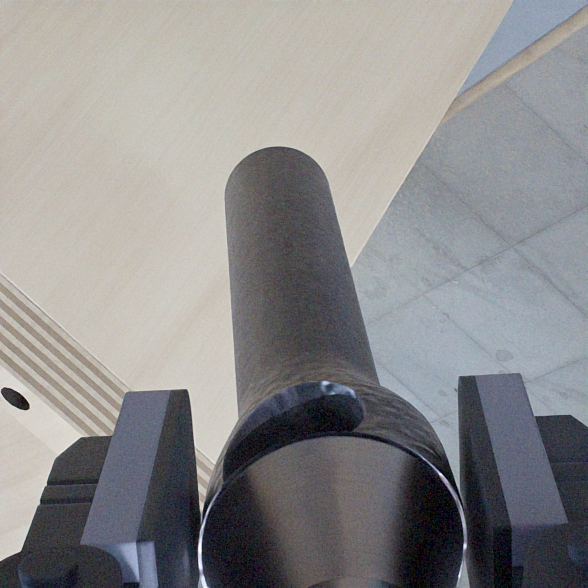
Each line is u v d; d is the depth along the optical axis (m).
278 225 0.225
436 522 0.154
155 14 0.345
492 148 1.845
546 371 2.116
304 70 0.367
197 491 0.172
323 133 0.365
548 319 2.031
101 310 0.317
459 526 0.160
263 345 0.192
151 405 0.161
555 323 2.030
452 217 1.972
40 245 0.312
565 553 0.125
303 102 0.364
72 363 0.309
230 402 0.329
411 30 0.391
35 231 0.313
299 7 0.371
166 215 0.332
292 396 0.177
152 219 0.330
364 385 0.174
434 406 2.309
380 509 0.150
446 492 0.159
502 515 0.134
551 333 2.050
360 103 0.374
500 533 0.132
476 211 1.942
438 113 0.389
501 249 1.973
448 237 2.005
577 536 0.125
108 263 0.321
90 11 0.335
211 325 0.331
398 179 0.375
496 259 1.992
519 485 0.139
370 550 0.145
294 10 0.370
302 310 0.197
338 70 0.373
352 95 0.373
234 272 0.223
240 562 0.151
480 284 2.045
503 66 0.630
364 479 0.152
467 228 1.974
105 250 0.321
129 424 0.157
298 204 0.234
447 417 2.314
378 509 0.149
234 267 0.225
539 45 0.612
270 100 0.358
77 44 0.331
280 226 0.225
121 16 0.340
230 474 0.171
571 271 1.940
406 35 0.390
